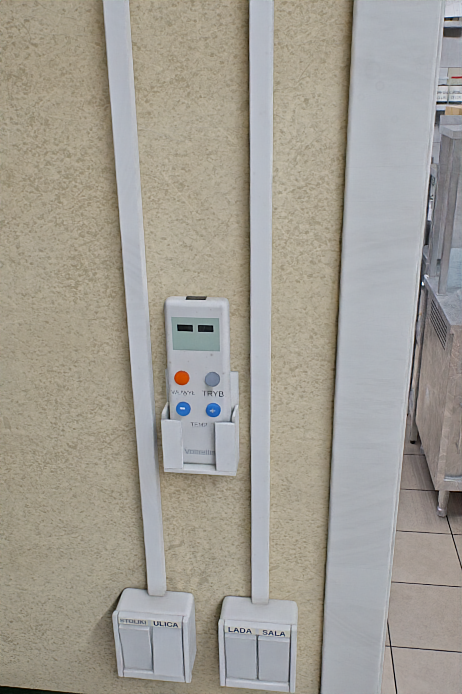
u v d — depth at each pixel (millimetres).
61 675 712
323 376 545
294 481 586
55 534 641
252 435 559
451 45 4545
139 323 534
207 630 663
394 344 516
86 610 673
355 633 627
